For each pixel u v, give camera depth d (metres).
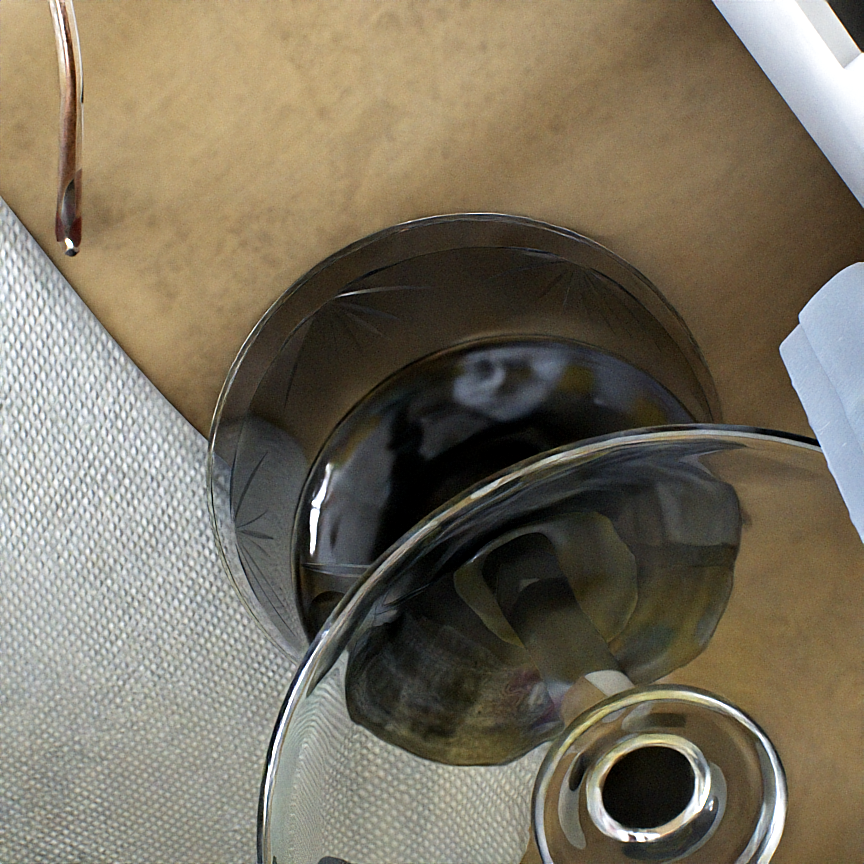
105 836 0.265
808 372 0.119
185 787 0.264
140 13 0.221
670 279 0.246
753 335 0.252
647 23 0.232
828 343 0.117
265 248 0.235
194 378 0.240
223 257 0.235
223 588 0.252
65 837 0.264
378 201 0.235
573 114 0.235
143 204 0.230
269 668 0.258
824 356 0.117
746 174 0.242
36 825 0.262
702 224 0.244
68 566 0.247
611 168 0.239
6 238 0.228
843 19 0.232
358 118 0.230
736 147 0.241
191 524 0.247
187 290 0.235
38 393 0.237
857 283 0.121
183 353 0.239
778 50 0.210
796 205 0.245
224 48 0.224
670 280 0.246
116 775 0.261
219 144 0.229
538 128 0.235
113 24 0.221
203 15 0.222
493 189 0.237
